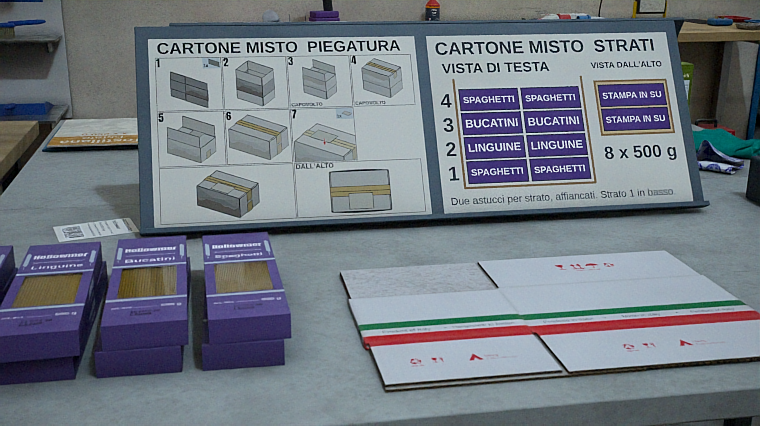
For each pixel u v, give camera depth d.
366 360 0.940
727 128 4.200
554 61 1.474
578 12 4.228
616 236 1.337
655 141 1.471
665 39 1.518
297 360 0.939
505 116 1.437
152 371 0.907
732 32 3.753
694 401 0.885
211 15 3.923
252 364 0.922
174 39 1.376
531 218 1.420
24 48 3.812
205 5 3.906
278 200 1.345
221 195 1.332
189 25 1.437
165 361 0.906
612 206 1.417
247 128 1.362
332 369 0.920
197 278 1.162
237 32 1.396
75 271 1.029
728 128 4.200
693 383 0.899
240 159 1.350
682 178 1.464
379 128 1.398
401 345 0.958
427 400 0.860
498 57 1.459
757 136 6.003
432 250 1.271
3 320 0.899
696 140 1.860
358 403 0.854
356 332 1.006
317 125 1.382
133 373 0.904
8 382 0.886
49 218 1.402
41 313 0.915
